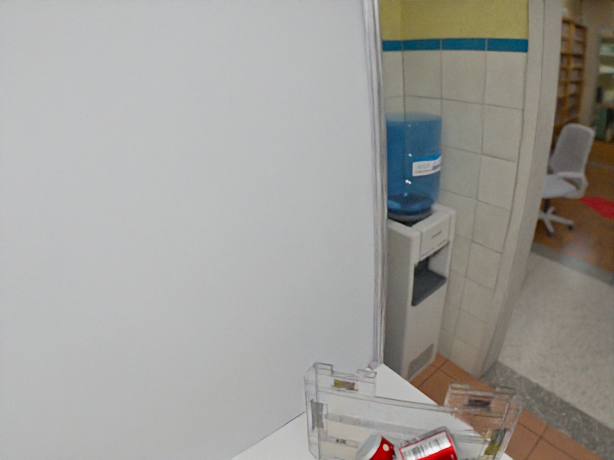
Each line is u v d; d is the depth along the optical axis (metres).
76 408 0.414
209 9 0.349
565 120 3.716
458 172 1.378
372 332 0.803
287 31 0.417
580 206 3.256
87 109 0.314
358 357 0.808
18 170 0.290
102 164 0.345
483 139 1.220
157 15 0.319
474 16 1.027
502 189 1.233
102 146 0.338
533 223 1.310
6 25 0.231
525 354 1.771
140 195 0.385
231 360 0.565
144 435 0.505
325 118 0.507
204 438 0.593
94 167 0.341
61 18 0.262
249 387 0.616
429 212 1.352
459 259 1.546
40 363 0.364
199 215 0.442
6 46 0.239
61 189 0.326
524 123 1.046
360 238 0.653
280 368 0.649
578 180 2.614
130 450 0.497
